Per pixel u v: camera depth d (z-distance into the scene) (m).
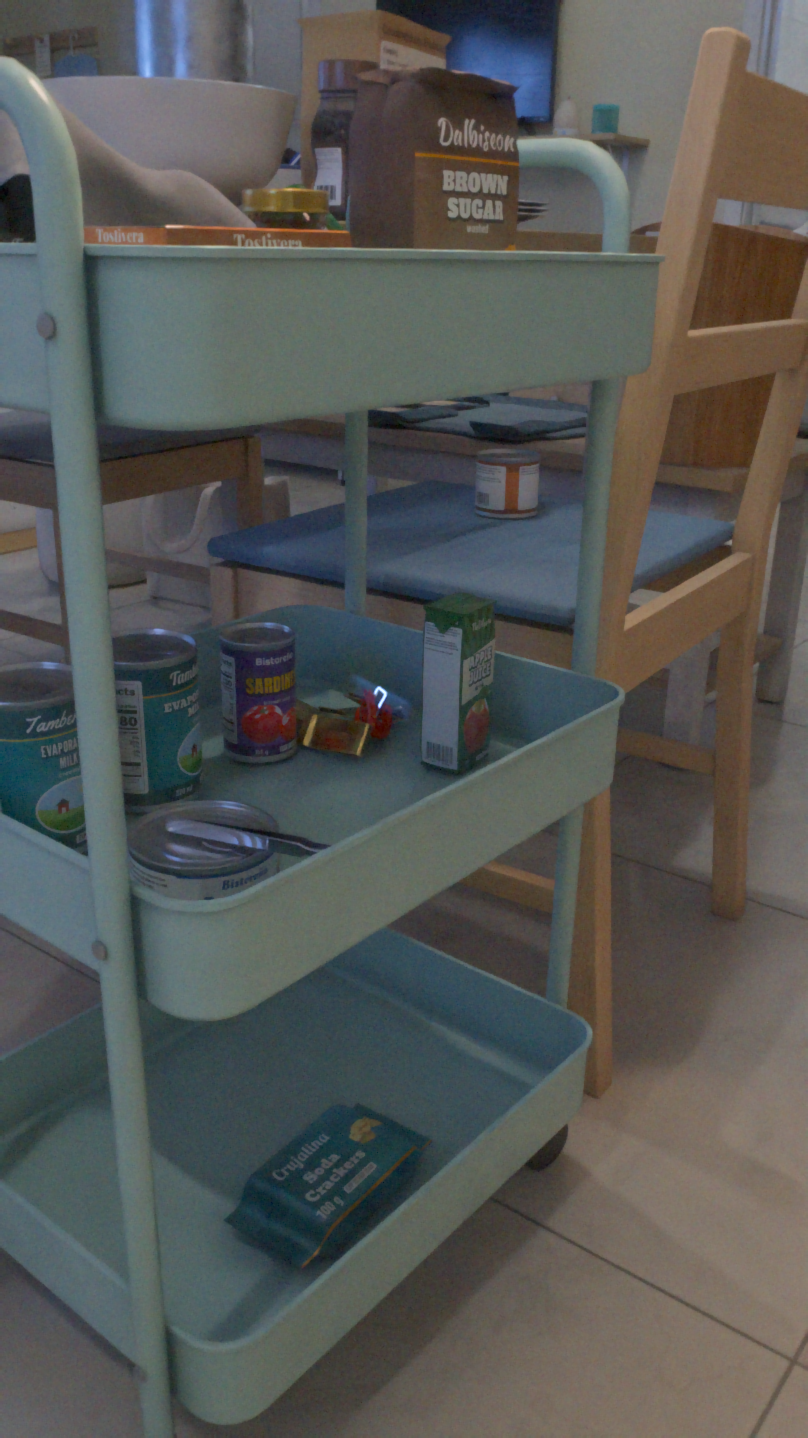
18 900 0.647
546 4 3.747
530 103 3.875
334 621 1.000
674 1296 0.888
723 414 1.590
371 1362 0.828
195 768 0.801
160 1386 0.677
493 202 0.674
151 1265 0.644
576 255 0.638
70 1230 0.821
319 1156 0.834
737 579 1.215
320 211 0.755
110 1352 0.830
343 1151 0.839
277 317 0.488
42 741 0.692
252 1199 0.814
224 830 0.661
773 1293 0.889
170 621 2.432
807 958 1.318
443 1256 0.918
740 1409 0.798
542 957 1.311
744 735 1.319
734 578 1.206
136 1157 0.614
